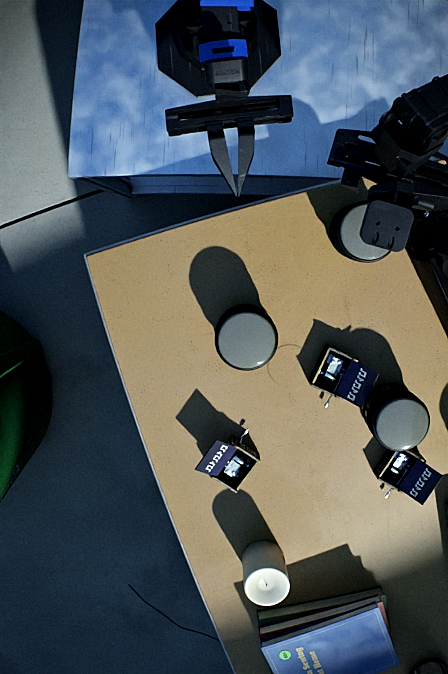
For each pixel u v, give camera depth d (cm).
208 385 102.4
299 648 105.0
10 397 132.4
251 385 103.3
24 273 164.0
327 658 106.1
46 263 164.4
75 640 187.9
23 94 153.4
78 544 181.6
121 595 186.6
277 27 100.7
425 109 58.6
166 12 97.5
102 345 171.1
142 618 189.1
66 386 171.9
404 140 63.4
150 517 182.7
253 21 93.3
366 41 103.9
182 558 186.6
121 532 182.5
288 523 108.9
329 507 109.2
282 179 154.1
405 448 98.7
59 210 162.0
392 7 103.0
